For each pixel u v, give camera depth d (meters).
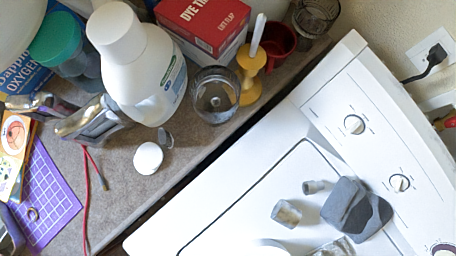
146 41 0.302
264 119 0.527
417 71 0.410
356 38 0.365
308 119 0.528
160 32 0.342
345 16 0.480
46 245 0.477
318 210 0.497
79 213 0.493
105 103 0.373
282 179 0.507
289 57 0.556
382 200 0.468
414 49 0.379
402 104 0.352
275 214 0.479
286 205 0.461
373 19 0.422
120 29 0.252
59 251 0.476
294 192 0.503
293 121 0.527
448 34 0.293
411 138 0.358
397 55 0.431
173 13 0.411
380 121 0.391
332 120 0.474
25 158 0.496
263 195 0.502
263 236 0.488
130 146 0.519
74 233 0.485
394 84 0.356
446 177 0.335
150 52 0.314
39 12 0.333
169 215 0.492
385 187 0.456
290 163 0.513
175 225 0.489
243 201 0.499
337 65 0.393
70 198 0.495
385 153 0.416
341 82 0.410
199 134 0.525
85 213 0.488
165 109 0.467
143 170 0.503
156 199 0.505
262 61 0.384
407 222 0.452
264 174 0.533
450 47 0.305
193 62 0.549
